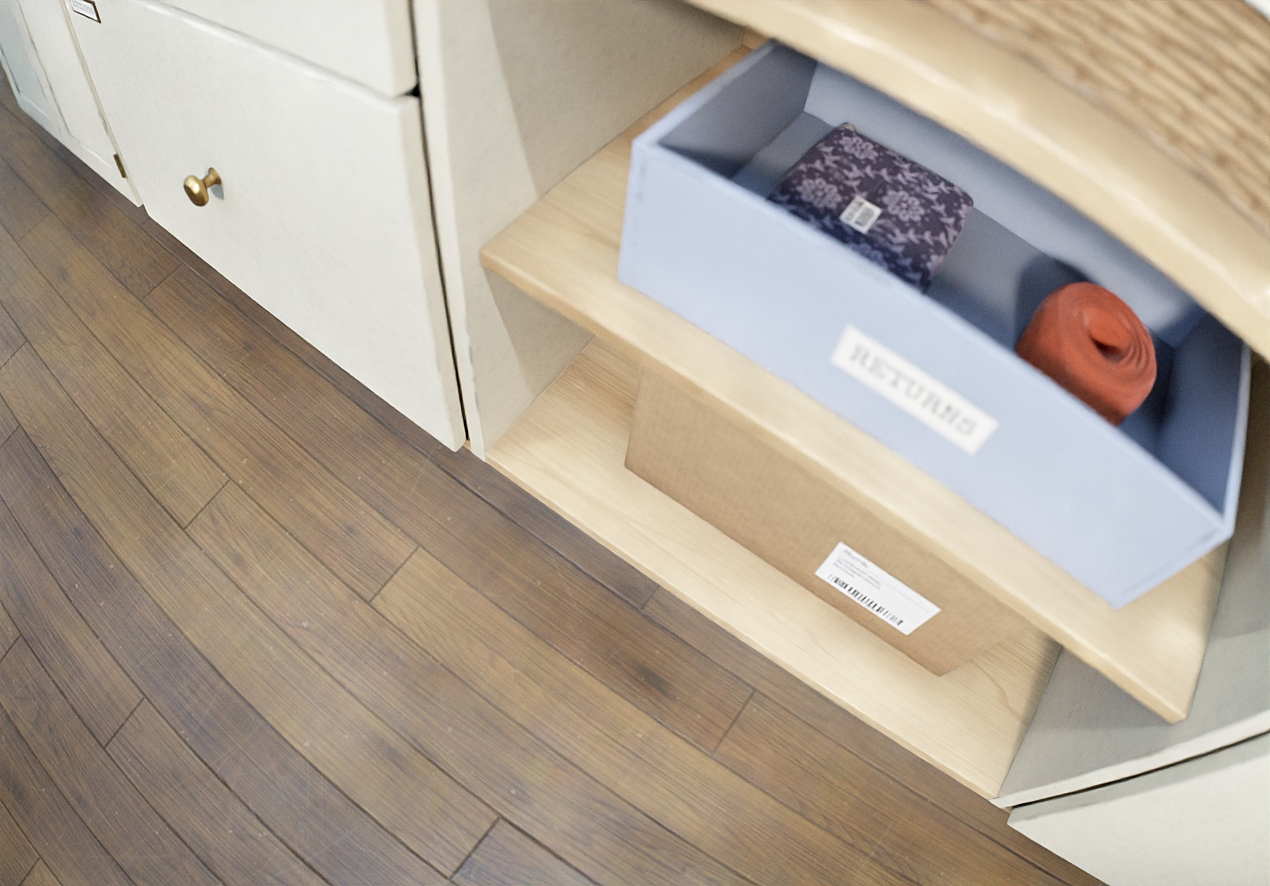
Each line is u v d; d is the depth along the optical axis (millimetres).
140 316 910
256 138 522
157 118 617
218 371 880
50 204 1007
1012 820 598
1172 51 215
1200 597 447
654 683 756
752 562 719
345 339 707
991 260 563
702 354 500
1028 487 421
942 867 678
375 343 666
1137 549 392
